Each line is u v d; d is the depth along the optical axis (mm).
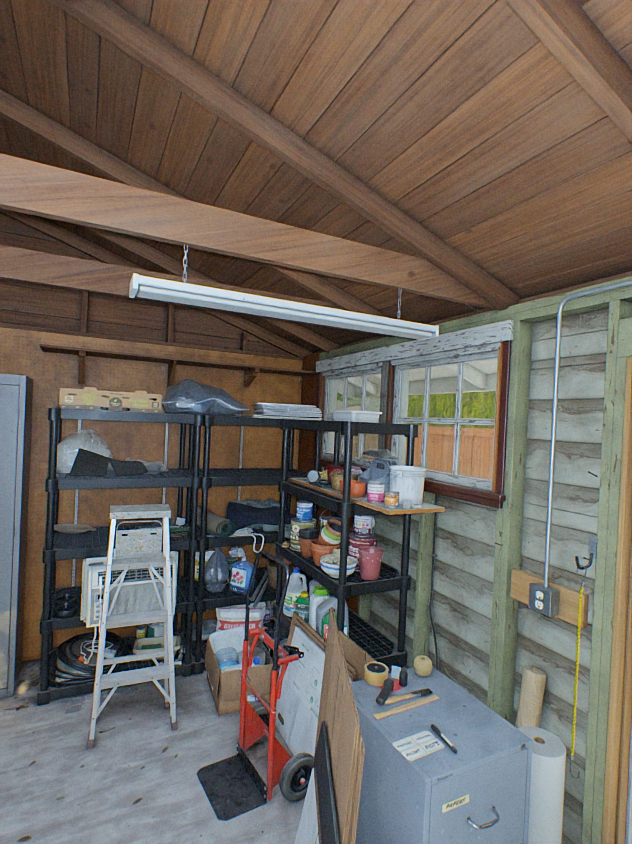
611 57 1065
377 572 2547
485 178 1571
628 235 1601
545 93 1224
